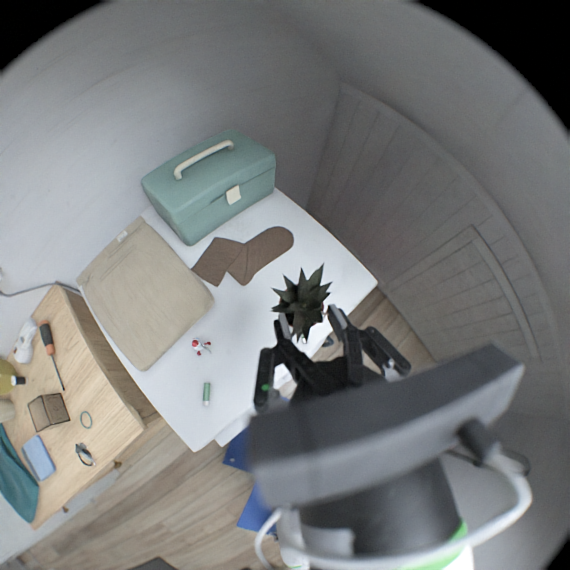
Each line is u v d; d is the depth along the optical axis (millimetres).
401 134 524
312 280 237
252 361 489
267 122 549
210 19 118
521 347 595
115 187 426
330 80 447
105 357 531
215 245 514
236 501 1213
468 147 293
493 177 297
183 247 523
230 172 399
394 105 410
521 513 294
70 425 429
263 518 569
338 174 962
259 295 508
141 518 1166
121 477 1210
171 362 486
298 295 228
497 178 281
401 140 547
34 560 845
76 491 402
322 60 340
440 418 54
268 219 535
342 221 1240
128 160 386
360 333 207
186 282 480
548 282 317
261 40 221
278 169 844
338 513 85
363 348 214
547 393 482
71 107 164
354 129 660
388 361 181
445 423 56
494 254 544
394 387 71
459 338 1004
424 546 54
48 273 442
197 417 471
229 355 490
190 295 478
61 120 173
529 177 145
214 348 492
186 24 114
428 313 1135
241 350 492
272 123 565
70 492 399
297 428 66
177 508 1193
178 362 486
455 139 317
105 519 1143
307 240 529
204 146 413
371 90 405
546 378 478
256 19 145
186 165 374
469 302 804
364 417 63
